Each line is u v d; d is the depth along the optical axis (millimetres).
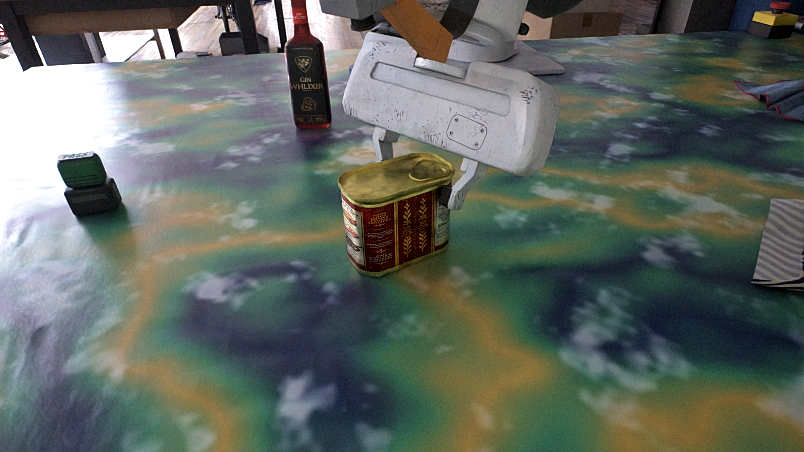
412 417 305
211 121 741
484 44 399
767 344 353
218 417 306
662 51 1078
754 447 285
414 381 329
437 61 373
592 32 2245
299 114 693
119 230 488
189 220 503
